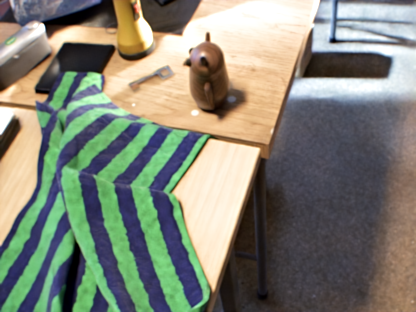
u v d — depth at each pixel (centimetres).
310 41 178.3
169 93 79.6
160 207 62.5
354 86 179.6
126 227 61.2
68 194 60.3
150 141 69.0
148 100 79.0
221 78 72.6
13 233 62.1
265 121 76.3
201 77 71.0
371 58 187.3
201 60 68.4
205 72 70.1
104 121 69.3
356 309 138.0
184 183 66.0
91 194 60.9
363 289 140.9
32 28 80.0
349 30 195.7
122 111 76.7
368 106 174.7
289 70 81.8
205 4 91.5
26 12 80.5
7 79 80.8
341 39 192.8
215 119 76.6
